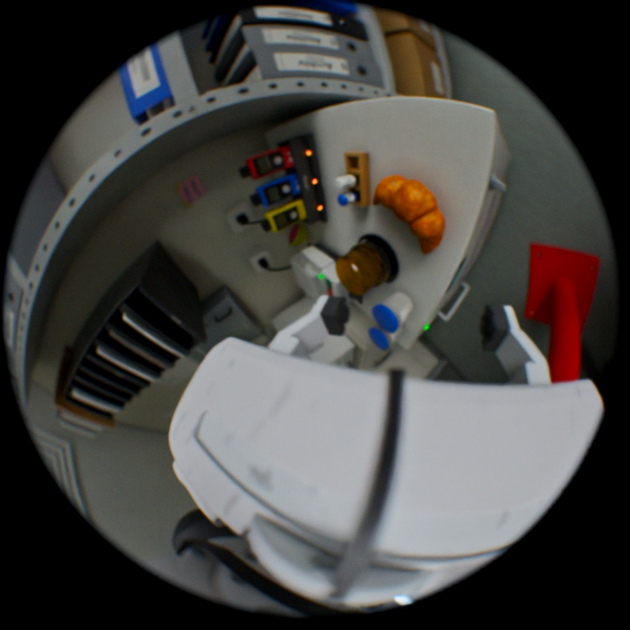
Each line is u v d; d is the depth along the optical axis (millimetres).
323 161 284
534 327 451
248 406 56
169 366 390
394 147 157
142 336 327
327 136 224
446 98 191
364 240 338
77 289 224
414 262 273
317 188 343
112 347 246
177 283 428
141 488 337
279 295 897
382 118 130
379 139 163
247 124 279
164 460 748
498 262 581
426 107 76
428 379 1336
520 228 364
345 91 153
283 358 68
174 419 58
